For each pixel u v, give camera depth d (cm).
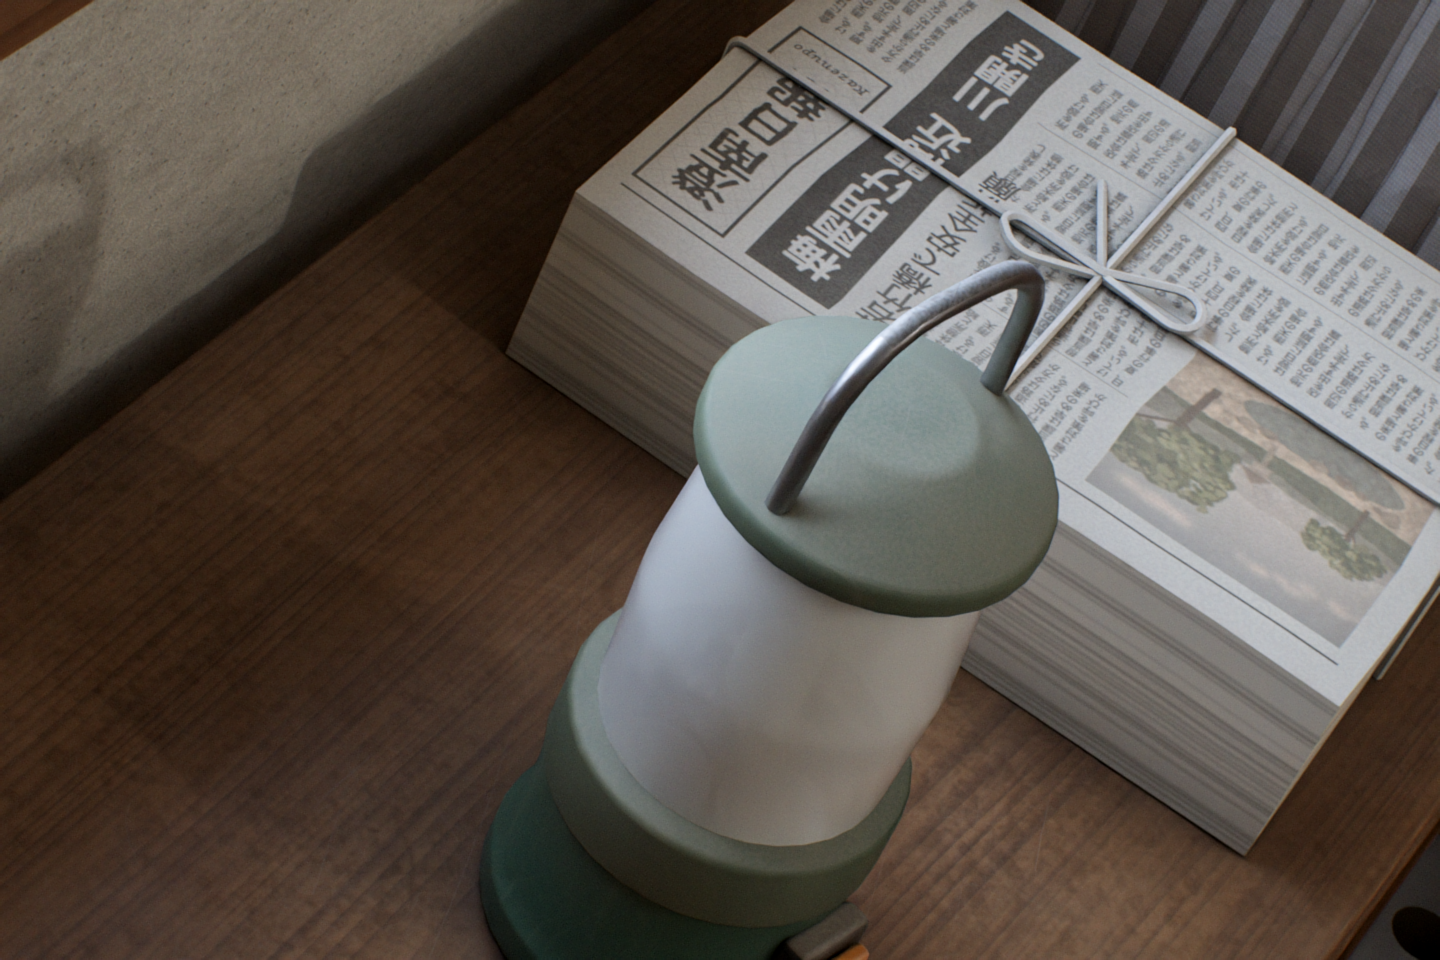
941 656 111.2
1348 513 134.7
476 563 131.8
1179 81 155.4
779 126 138.8
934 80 143.2
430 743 126.1
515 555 132.6
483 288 140.5
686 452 136.7
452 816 124.5
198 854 120.5
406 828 123.6
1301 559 132.4
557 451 136.4
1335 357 139.9
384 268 139.6
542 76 156.5
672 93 150.7
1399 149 151.5
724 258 133.4
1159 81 156.1
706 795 113.9
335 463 132.8
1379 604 132.1
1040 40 146.7
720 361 110.5
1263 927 132.0
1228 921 131.7
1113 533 130.4
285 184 139.3
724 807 114.1
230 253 138.9
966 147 141.3
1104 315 137.6
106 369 135.5
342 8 133.6
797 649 109.6
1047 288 137.6
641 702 113.9
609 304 135.0
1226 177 144.7
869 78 142.1
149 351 138.0
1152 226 141.6
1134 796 134.1
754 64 140.6
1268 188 145.1
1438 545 135.1
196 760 122.8
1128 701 132.7
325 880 121.3
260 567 128.8
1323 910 133.4
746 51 141.0
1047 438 132.5
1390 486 136.3
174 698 124.1
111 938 117.5
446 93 147.9
